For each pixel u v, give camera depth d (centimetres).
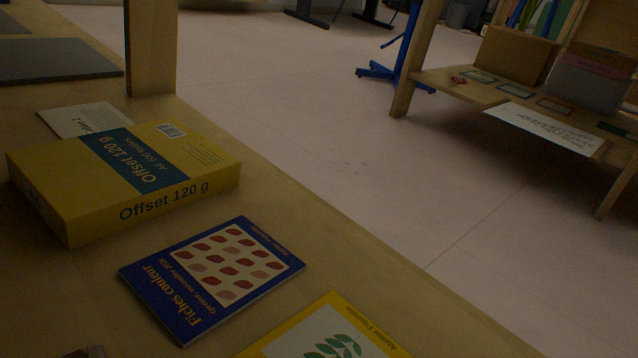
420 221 118.6
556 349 86.2
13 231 54.9
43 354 41.6
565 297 102.0
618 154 140.7
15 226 55.8
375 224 112.7
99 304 48.1
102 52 122.6
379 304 57.4
